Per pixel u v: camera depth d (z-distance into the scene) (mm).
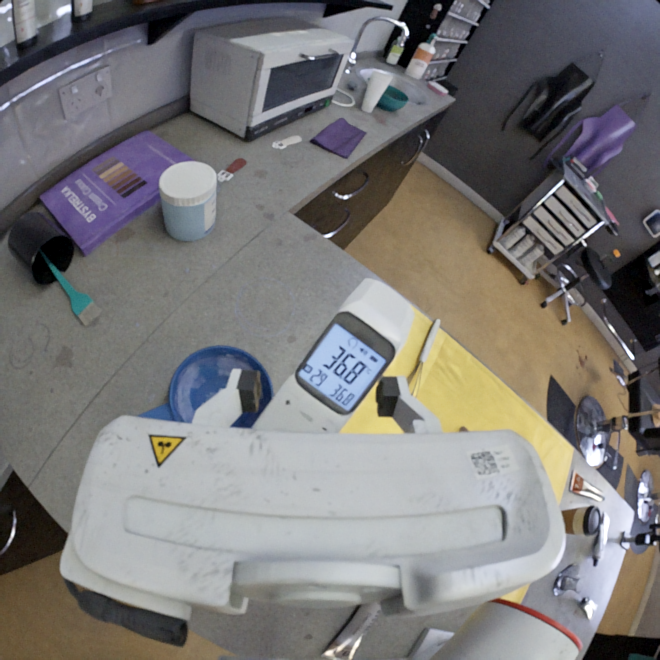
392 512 102
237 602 95
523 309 2081
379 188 1264
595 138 1380
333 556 91
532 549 81
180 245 496
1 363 327
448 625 375
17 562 427
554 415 1794
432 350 561
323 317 523
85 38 189
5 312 353
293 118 699
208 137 615
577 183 1474
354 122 797
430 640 346
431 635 350
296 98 640
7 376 326
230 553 86
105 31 203
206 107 598
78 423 349
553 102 1390
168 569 77
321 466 116
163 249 484
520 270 2255
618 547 531
